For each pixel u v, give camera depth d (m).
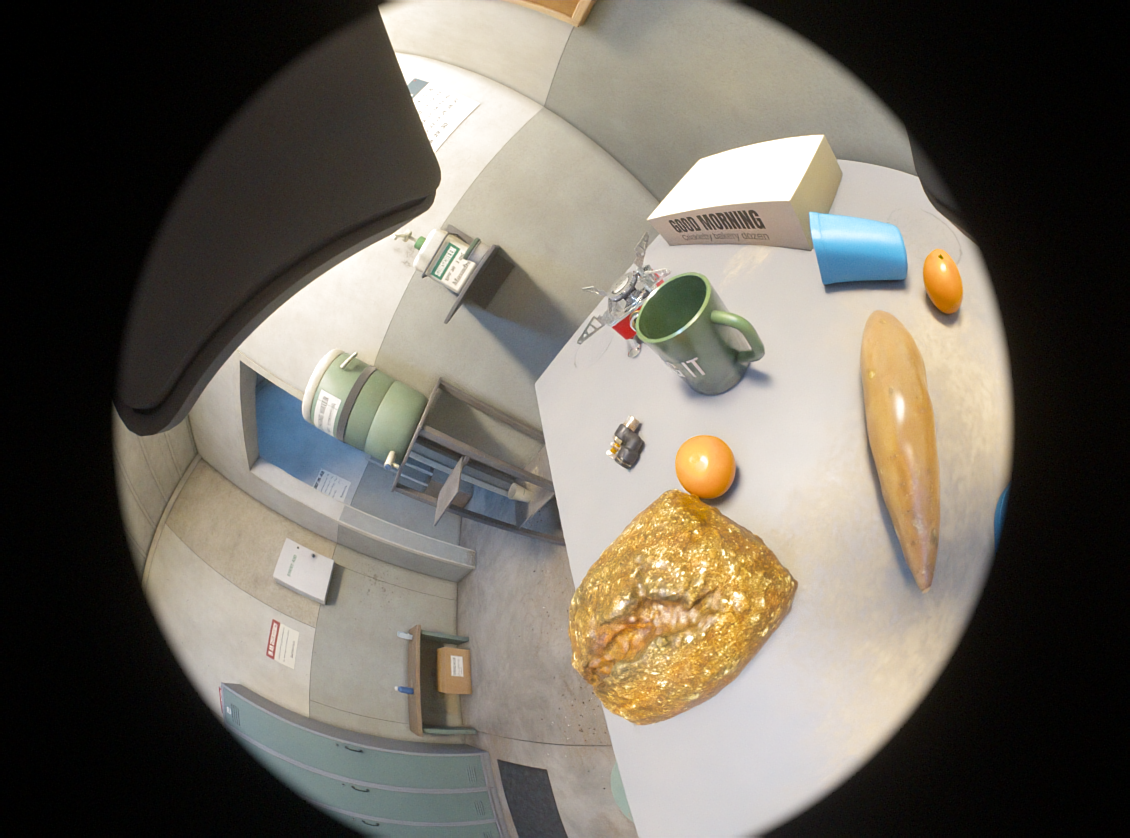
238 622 0.541
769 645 0.110
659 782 0.078
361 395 0.788
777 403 0.187
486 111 0.514
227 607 0.526
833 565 0.103
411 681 1.202
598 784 0.440
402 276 0.834
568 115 0.541
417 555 1.912
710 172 0.289
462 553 2.137
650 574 0.135
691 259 0.363
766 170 0.182
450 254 0.712
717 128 0.287
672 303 0.248
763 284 0.234
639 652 0.115
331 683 0.833
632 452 0.287
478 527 2.419
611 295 0.355
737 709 0.094
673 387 0.298
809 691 0.064
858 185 0.106
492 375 1.158
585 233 0.875
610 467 0.327
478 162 0.645
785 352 0.193
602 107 0.426
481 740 0.986
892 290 0.096
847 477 0.118
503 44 0.212
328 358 0.733
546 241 0.874
